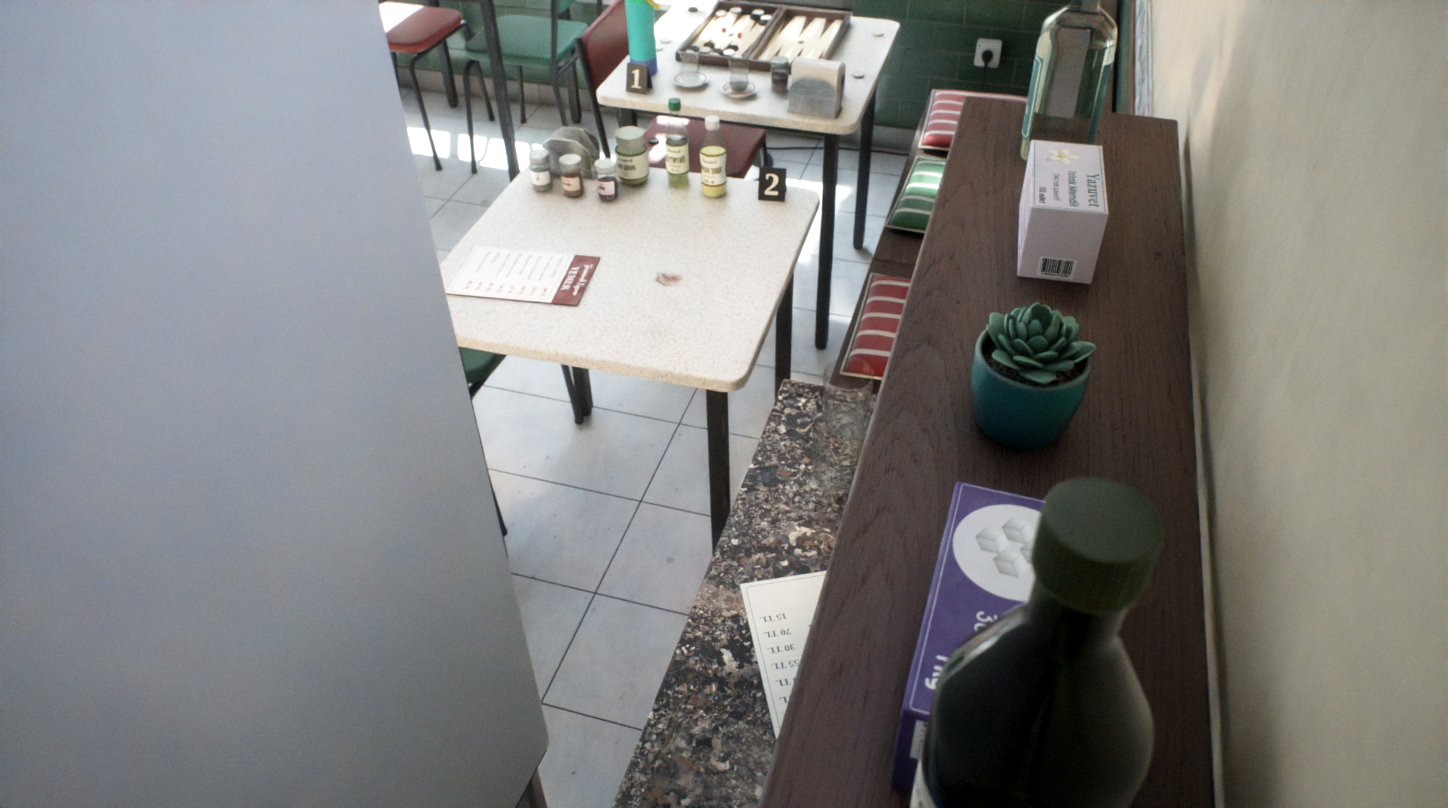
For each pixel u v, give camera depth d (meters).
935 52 3.764
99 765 0.529
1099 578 0.309
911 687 0.535
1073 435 0.784
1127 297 0.917
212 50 0.507
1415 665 0.387
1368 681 0.426
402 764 0.829
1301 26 0.734
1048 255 0.923
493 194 3.826
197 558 0.566
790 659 1.210
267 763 0.661
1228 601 0.655
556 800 2.046
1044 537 0.320
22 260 0.434
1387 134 0.520
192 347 0.532
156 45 0.476
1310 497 0.537
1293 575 0.541
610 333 1.948
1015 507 0.628
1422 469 0.411
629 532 2.572
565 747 2.133
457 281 2.078
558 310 2.006
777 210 2.273
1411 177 0.478
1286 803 0.492
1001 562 0.596
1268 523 0.601
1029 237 0.916
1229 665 0.627
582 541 2.552
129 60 0.464
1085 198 0.905
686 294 2.040
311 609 0.673
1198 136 1.086
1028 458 0.767
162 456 0.528
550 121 4.266
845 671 0.631
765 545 1.347
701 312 1.994
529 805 1.185
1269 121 0.779
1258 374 0.681
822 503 1.401
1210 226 0.934
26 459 0.454
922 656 0.549
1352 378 0.507
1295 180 0.676
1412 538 0.409
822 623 0.658
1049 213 0.897
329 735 0.722
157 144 0.487
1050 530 0.315
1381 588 0.429
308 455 0.639
